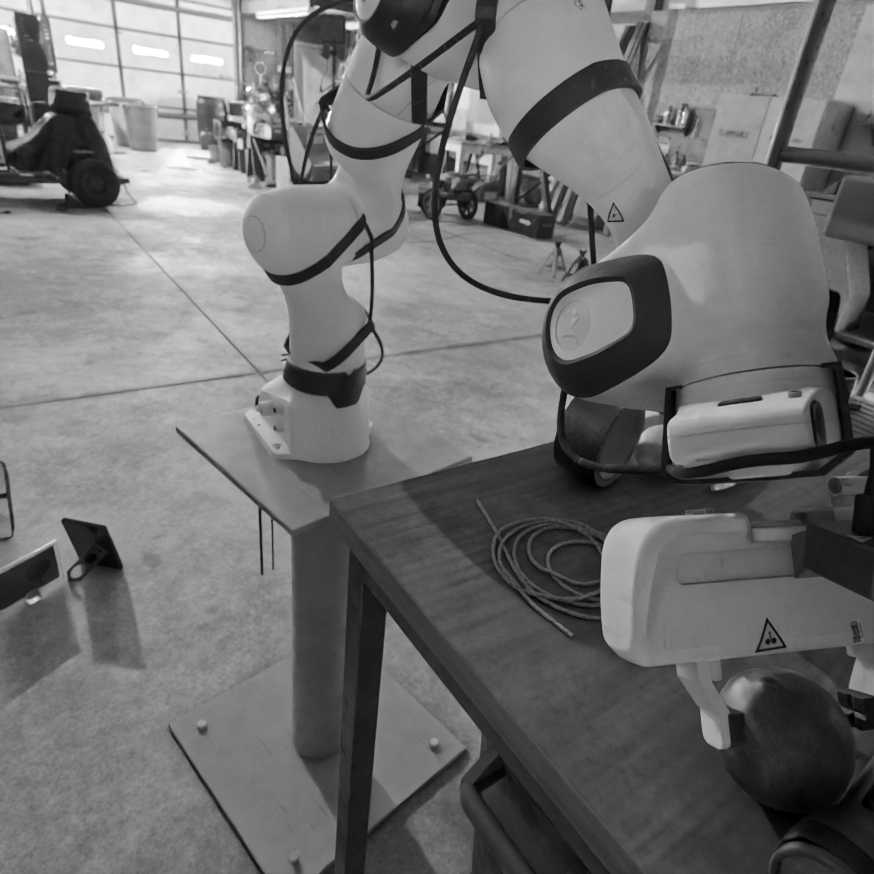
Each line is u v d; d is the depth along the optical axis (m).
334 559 1.065
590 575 0.518
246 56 12.679
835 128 5.836
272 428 1.007
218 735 1.315
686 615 0.319
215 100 12.119
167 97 12.263
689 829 0.336
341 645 1.176
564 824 0.389
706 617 0.321
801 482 0.701
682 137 7.324
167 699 1.391
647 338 0.369
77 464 2.163
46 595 1.621
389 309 4.130
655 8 7.388
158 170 8.751
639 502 0.627
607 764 0.365
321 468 0.940
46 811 1.158
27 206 5.750
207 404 2.665
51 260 4.304
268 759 1.280
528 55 0.463
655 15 7.364
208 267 4.570
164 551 1.821
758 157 6.180
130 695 1.389
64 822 1.145
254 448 0.970
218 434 0.996
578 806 0.349
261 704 1.393
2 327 3.164
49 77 8.151
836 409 0.322
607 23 0.477
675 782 0.359
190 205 6.660
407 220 0.910
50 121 5.693
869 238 0.185
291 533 0.806
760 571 0.333
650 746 0.379
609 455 0.670
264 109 11.534
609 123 0.480
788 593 0.331
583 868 0.533
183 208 6.471
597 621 0.470
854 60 5.822
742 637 0.323
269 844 1.136
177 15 11.791
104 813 1.165
